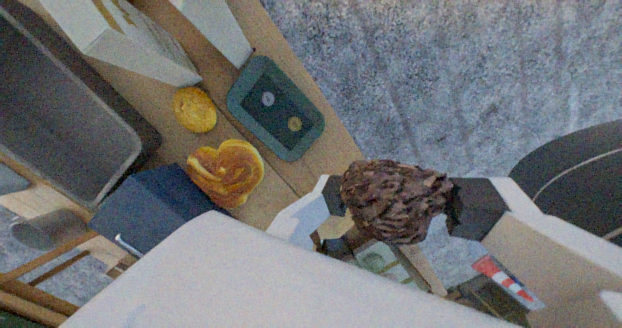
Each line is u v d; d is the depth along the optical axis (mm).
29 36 153
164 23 196
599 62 976
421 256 396
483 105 1058
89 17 102
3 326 567
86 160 257
